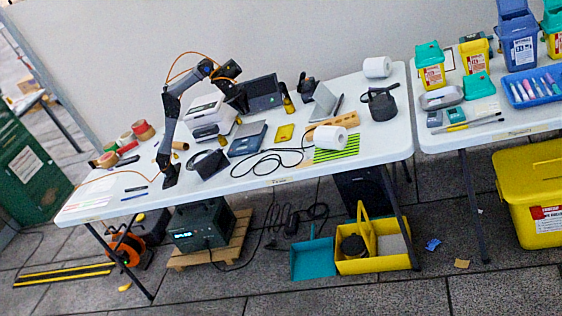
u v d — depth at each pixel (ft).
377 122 6.178
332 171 5.863
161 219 10.313
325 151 6.093
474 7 7.090
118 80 9.180
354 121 6.264
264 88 7.662
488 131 5.154
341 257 7.702
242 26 7.925
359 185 7.936
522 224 6.199
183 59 8.517
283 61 8.195
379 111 6.043
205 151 7.496
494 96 5.624
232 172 6.624
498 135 5.123
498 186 6.487
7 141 12.542
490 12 7.097
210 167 6.741
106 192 7.710
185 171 7.213
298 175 6.007
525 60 5.708
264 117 7.645
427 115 5.729
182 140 8.193
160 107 9.367
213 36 8.143
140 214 10.446
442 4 7.138
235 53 8.269
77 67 9.093
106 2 8.178
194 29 8.126
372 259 7.083
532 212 5.824
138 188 7.289
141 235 10.028
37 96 15.247
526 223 6.169
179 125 8.797
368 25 7.532
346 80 7.538
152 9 8.015
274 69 8.325
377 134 5.952
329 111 6.751
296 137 6.705
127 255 9.430
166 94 6.391
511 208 6.173
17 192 12.732
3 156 12.337
